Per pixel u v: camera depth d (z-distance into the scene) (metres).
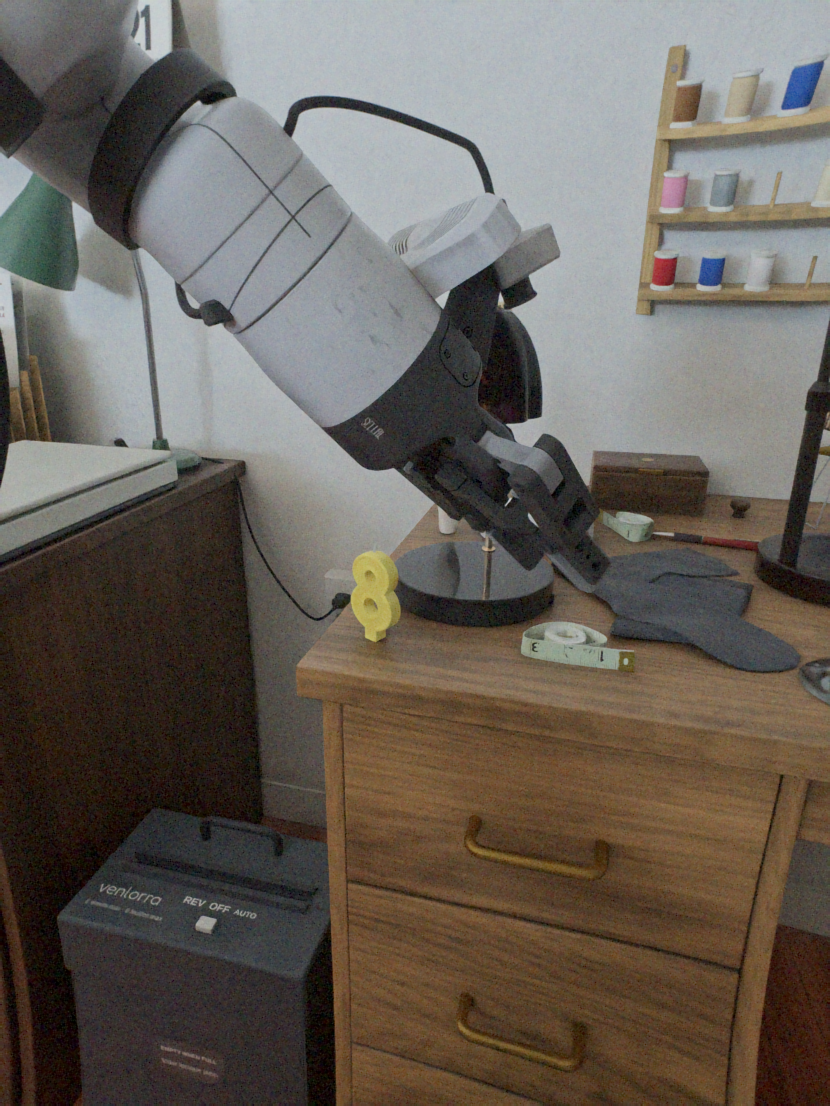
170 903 0.808
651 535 0.824
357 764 0.564
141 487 0.925
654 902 0.534
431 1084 0.668
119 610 0.914
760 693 0.501
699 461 0.923
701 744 0.467
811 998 1.090
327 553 1.196
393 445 0.297
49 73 0.209
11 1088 0.878
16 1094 0.886
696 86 0.798
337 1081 0.715
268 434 1.149
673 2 0.834
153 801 1.034
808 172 0.850
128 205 0.249
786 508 0.931
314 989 0.754
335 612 1.191
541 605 0.615
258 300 0.261
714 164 0.869
